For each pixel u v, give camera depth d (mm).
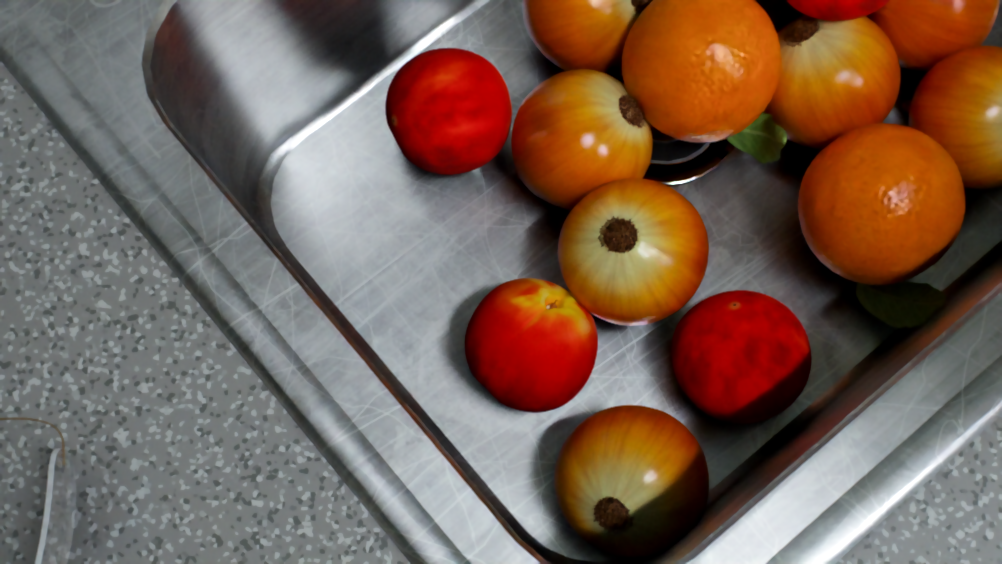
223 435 570
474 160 744
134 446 569
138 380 577
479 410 746
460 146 733
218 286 584
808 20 739
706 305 709
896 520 559
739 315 694
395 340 757
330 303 763
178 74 655
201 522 560
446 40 809
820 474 562
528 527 728
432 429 742
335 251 772
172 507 562
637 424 675
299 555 556
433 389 749
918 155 691
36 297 587
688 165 785
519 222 777
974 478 564
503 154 788
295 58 734
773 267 769
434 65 732
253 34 691
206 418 572
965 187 757
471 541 555
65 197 600
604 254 687
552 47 757
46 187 602
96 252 593
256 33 692
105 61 616
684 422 744
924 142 699
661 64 701
